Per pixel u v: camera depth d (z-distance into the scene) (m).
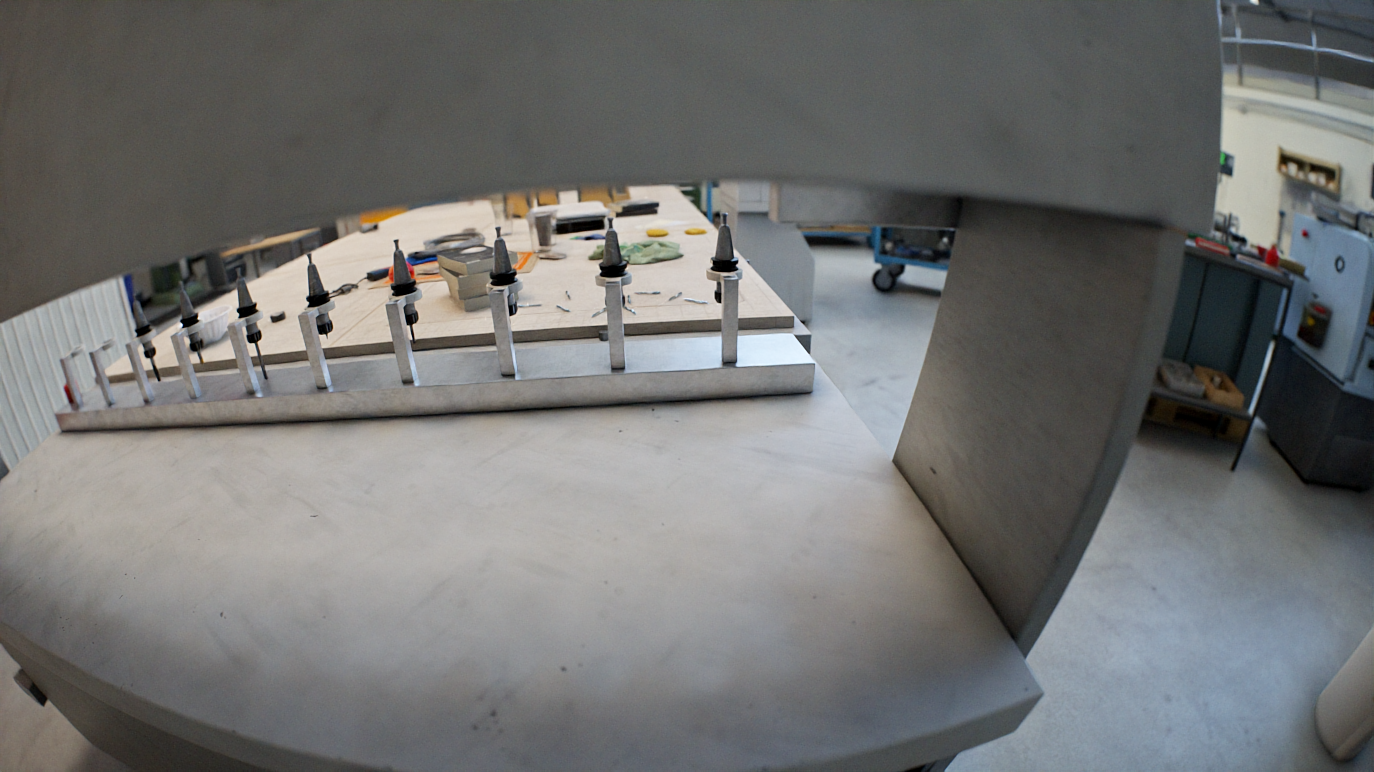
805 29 0.214
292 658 0.399
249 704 0.338
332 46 0.193
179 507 0.586
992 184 0.252
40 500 0.525
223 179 0.211
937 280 4.411
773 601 0.497
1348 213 1.062
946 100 0.231
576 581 0.528
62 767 0.476
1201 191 0.255
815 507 0.626
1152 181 0.252
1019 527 0.430
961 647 0.419
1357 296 0.981
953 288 0.534
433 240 1.966
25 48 0.117
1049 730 0.890
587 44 0.211
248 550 0.529
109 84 0.164
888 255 3.988
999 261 0.445
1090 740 0.827
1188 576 1.182
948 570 0.511
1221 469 1.644
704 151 0.238
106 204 0.197
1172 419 2.020
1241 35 4.501
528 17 0.202
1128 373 0.296
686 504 0.642
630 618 0.484
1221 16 4.784
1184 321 1.852
